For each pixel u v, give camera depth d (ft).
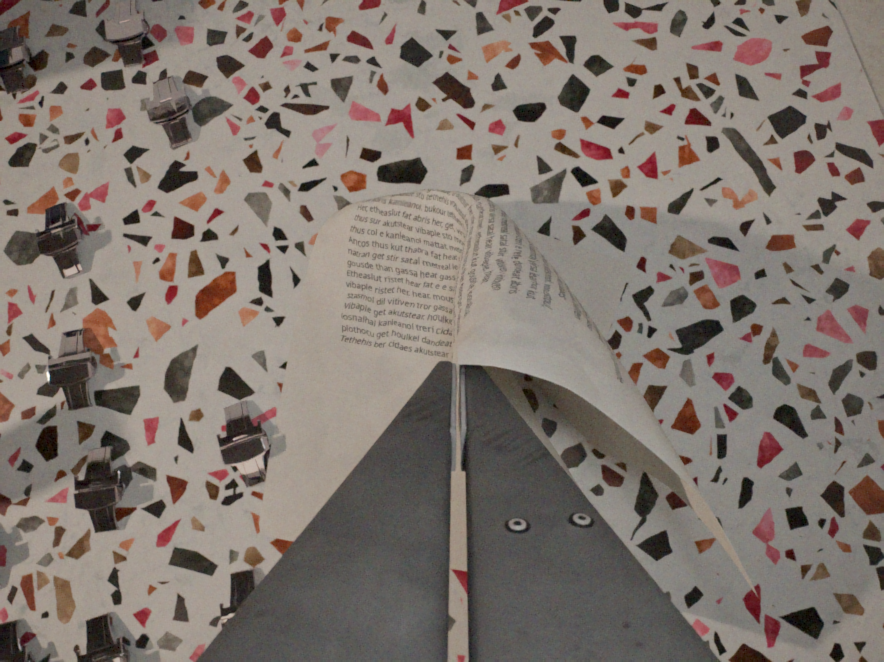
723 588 0.953
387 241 0.990
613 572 0.312
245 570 0.981
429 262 0.984
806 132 1.062
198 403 1.032
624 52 1.099
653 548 0.967
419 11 1.128
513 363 0.538
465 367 0.577
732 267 1.031
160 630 0.978
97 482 0.994
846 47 1.084
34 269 1.081
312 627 0.280
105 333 1.058
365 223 0.992
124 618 0.983
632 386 0.632
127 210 1.091
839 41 1.086
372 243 0.998
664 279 1.032
